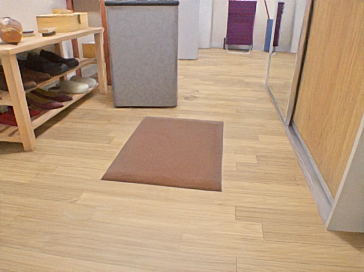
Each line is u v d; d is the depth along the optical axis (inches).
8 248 27.97
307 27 49.95
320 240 29.57
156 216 33.17
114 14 56.43
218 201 35.80
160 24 57.38
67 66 56.64
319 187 38.11
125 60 60.90
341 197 28.66
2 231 30.12
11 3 55.73
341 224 30.28
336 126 35.07
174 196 36.67
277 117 62.18
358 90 29.70
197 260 27.37
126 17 56.72
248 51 147.52
